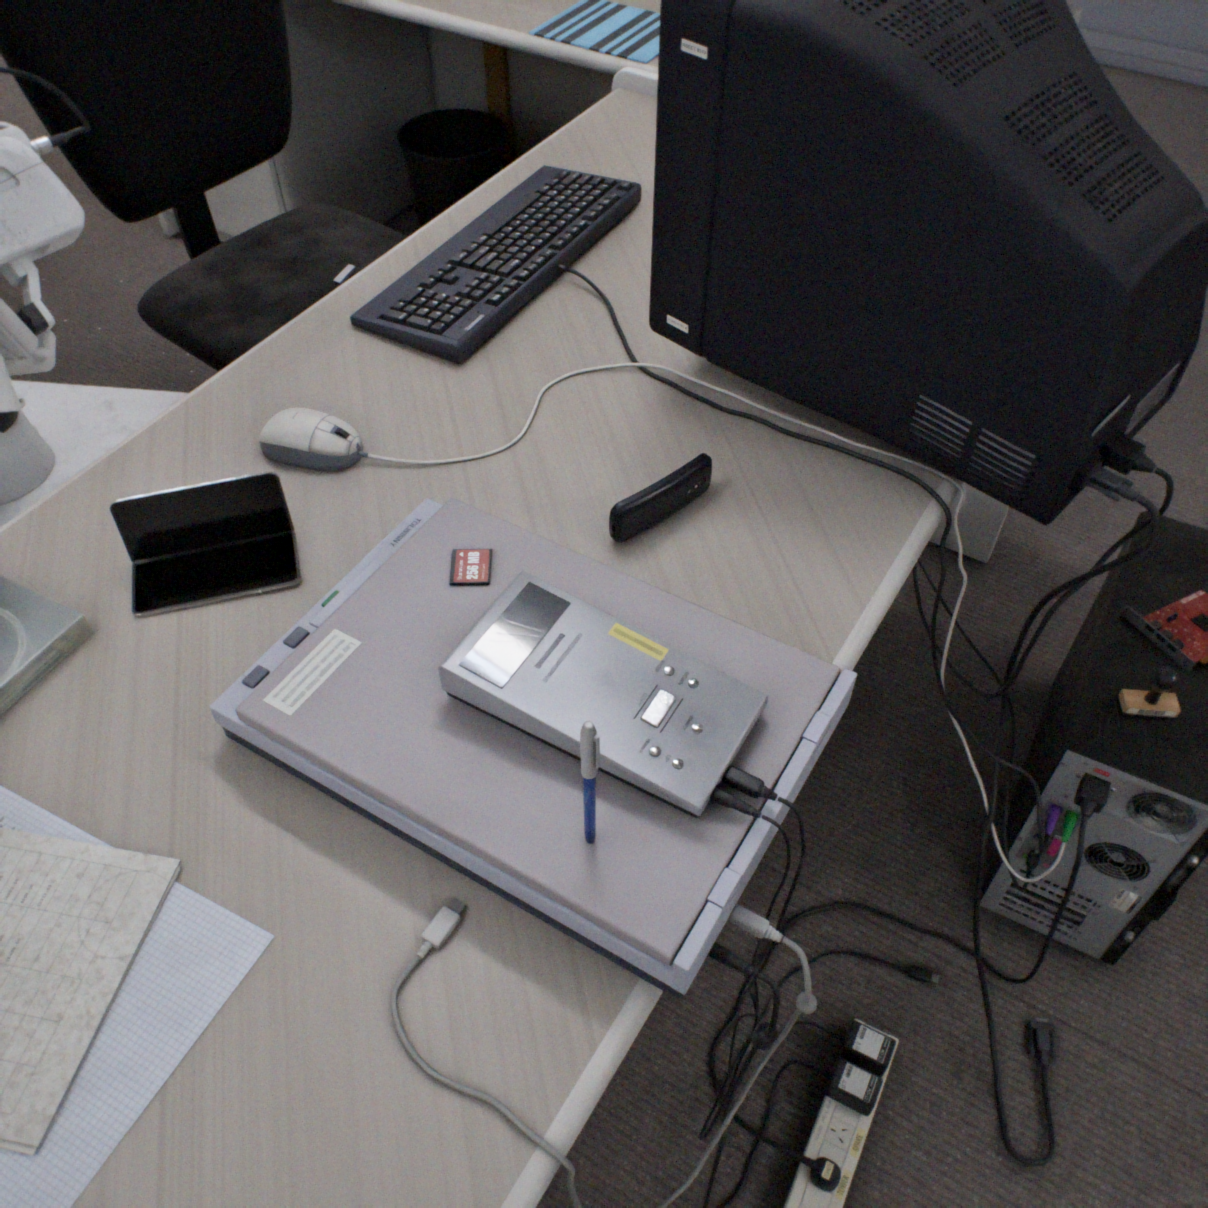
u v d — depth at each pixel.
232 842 0.879
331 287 1.810
